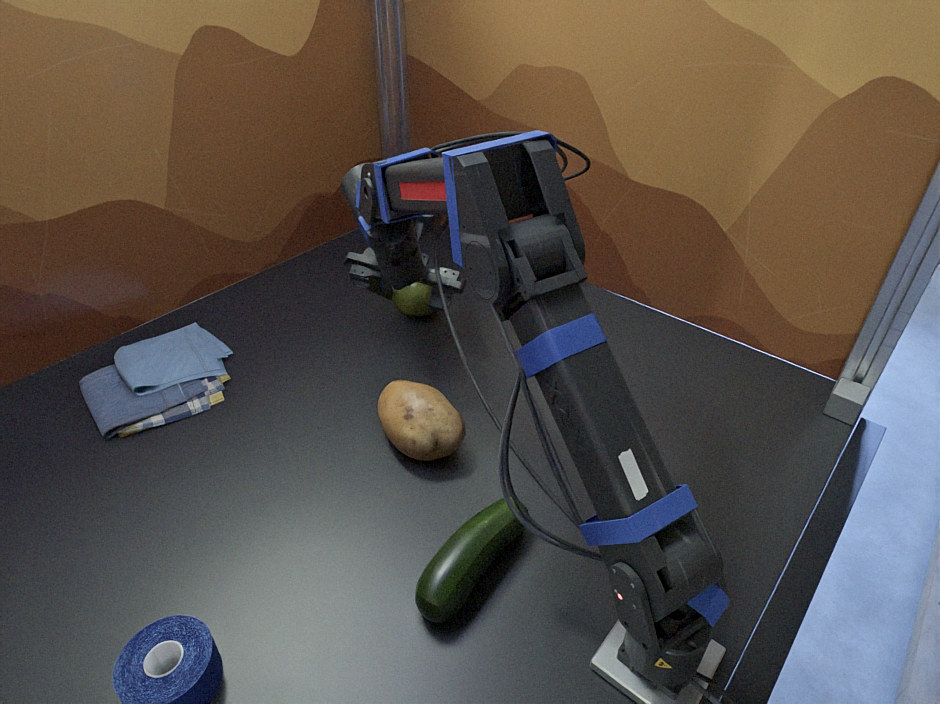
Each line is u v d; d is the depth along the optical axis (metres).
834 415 0.775
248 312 0.952
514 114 0.975
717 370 0.851
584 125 0.905
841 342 0.808
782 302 0.835
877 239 0.727
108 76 0.763
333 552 0.616
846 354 0.811
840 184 0.725
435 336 0.907
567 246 0.499
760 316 0.864
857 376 0.784
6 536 0.627
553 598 0.579
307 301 0.978
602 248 0.983
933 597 1.388
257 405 0.785
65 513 0.650
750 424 0.767
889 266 0.731
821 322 0.813
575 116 0.907
